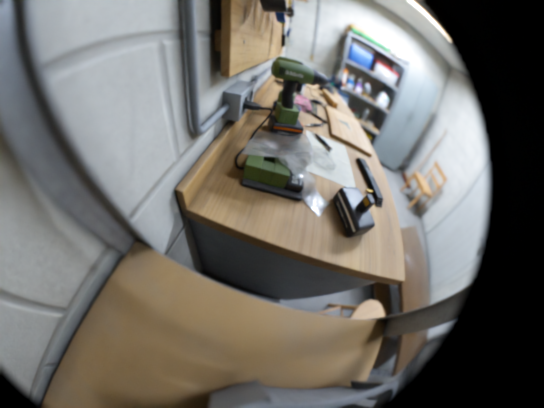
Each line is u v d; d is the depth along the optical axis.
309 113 0.667
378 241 0.249
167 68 0.166
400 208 1.216
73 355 0.077
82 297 0.137
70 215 0.116
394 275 0.178
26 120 0.051
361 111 1.757
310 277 0.382
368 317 0.314
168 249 0.367
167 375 0.092
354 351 0.075
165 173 0.256
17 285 0.052
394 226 0.263
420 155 1.181
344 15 0.830
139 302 0.154
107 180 0.152
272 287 0.645
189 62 0.180
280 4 0.150
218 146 0.384
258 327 0.135
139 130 0.172
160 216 0.285
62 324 0.096
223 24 0.179
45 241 0.090
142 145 0.186
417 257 0.445
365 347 0.070
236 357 0.111
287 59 0.465
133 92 0.140
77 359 0.075
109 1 0.056
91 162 0.127
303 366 0.087
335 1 0.725
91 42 0.072
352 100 1.743
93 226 0.135
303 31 1.401
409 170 1.511
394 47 0.546
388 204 0.314
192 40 0.155
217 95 0.327
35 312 0.063
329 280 0.348
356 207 0.267
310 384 0.062
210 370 0.100
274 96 0.786
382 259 0.216
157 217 0.277
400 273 0.173
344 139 0.503
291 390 0.058
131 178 0.188
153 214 0.261
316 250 0.264
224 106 0.350
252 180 0.369
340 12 0.830
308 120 0.612
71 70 0.072
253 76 0.550
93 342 0.104
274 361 0.101
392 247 0.227
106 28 0.074
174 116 0.223
